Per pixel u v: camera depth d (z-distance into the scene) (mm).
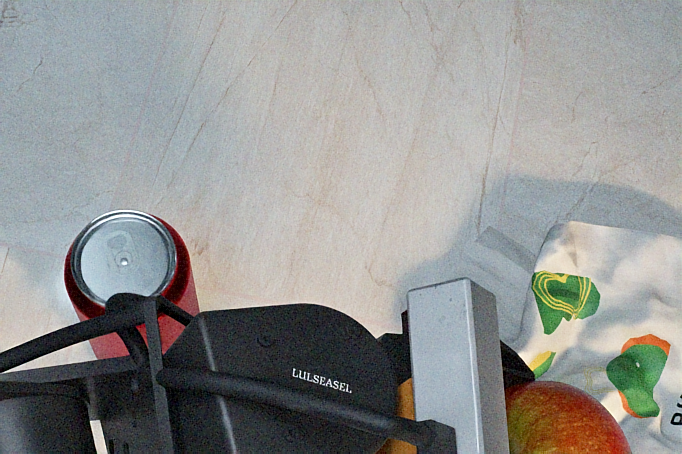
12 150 779
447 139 793
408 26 828
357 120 796
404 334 532
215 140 787
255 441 400
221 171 778
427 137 793
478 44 824
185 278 628
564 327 713
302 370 420
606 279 737
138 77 804
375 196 774
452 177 782
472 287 430
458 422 414
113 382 463
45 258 749
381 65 814
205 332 412
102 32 818
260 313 424
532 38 828
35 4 826
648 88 815
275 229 763
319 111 798
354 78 809
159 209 765
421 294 436
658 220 775
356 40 821
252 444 399
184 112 794
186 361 422
